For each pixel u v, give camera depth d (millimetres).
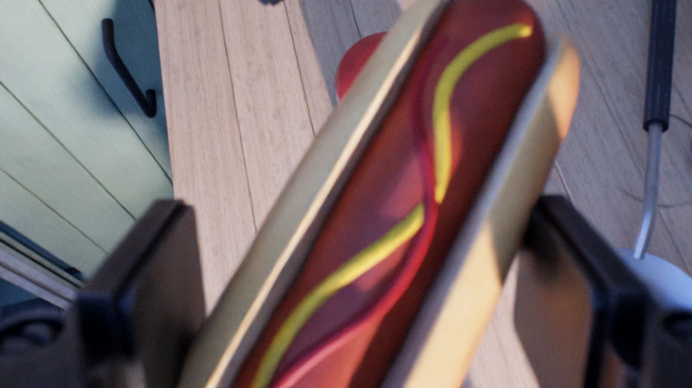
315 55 405
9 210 858
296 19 420
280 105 390
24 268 879
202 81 402
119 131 745
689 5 404
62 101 671
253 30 418
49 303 1285
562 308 95
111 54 567
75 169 800
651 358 70
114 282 85
